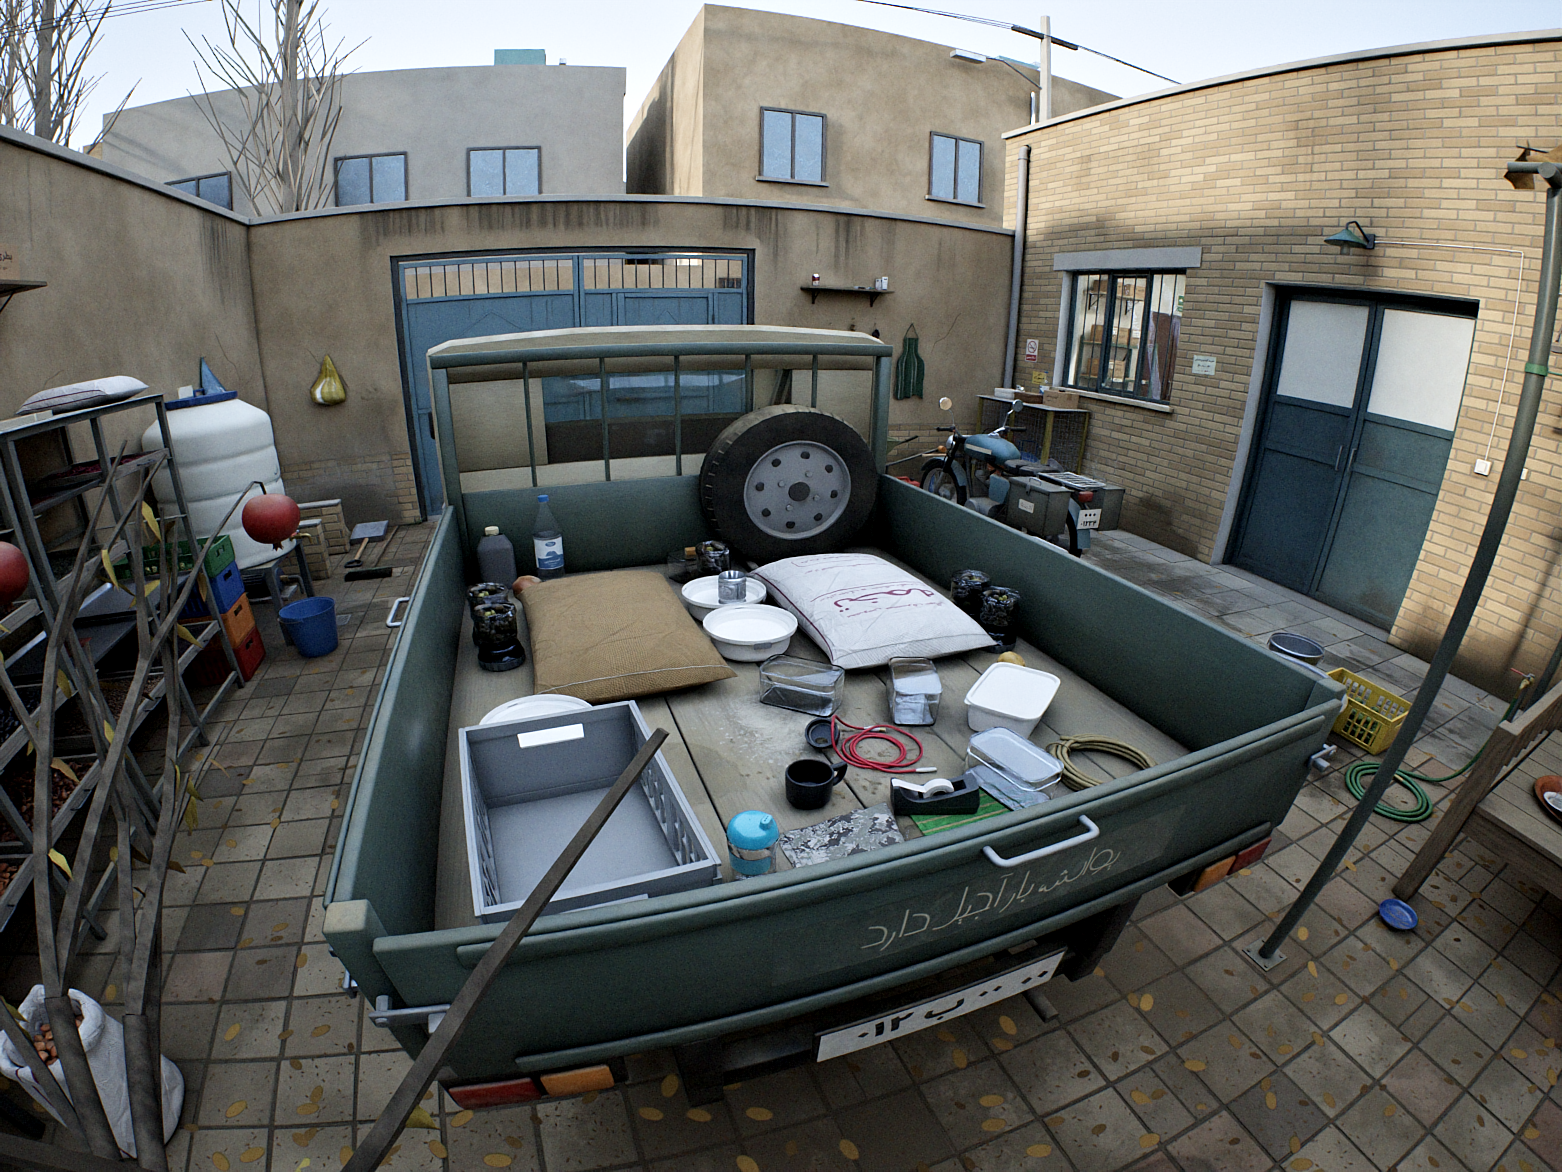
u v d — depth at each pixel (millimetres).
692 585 2027
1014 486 3900
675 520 2346
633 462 2301
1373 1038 1175
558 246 4833
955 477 4915
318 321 4486
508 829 1106
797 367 2327
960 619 1722
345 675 2989
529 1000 625
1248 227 3686
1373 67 2407
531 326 5111
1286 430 4033
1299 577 4128
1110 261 4936
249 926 1569
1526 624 2511
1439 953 1367
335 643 3226
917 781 1266
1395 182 2627
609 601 1711
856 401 2451
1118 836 837
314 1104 1110
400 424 5051
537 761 1155
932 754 1349
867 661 1611
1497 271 2270
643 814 1161
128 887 506
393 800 845
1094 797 771
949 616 1719
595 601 1710
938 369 6305
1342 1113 1011
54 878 1272
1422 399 3054
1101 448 5547
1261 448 4250
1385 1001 1268
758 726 1447
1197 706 1292
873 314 5870
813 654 1765
